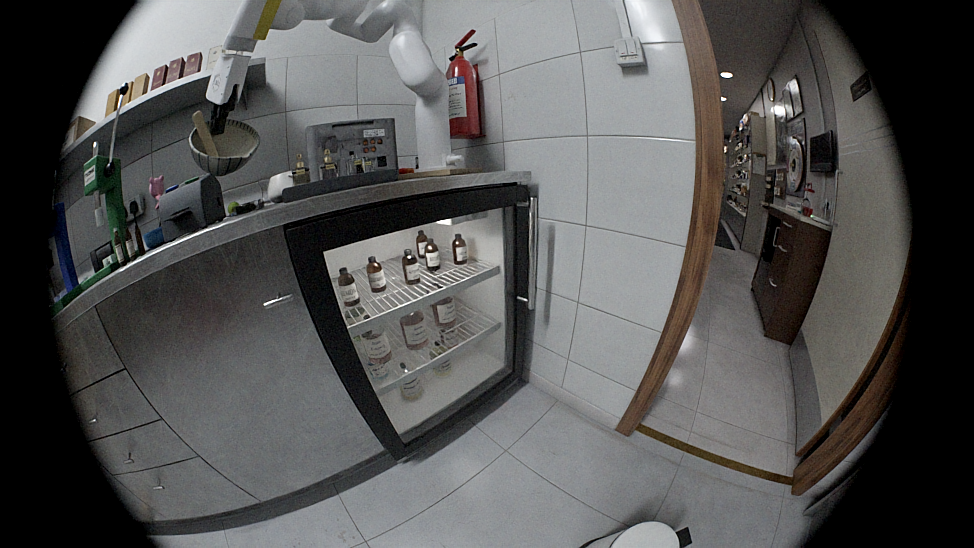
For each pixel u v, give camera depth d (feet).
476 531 1.445
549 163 2.210
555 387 3.020
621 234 1.906
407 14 1.475
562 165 2.118
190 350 0.733
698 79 0.959
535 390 3.266
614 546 0.711
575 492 1.750
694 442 1.819
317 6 0.903
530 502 1.728
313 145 1.976
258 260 1.042
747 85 4.744
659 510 1.216
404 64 1.523
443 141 2.017
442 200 1.672
